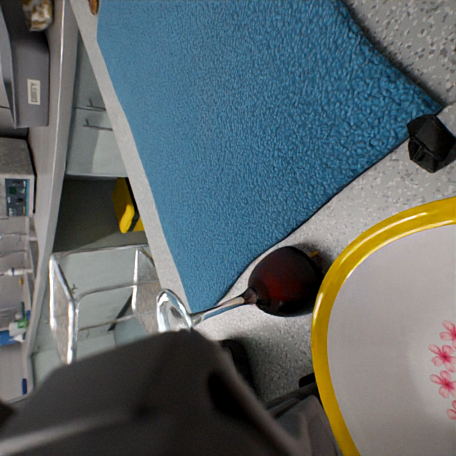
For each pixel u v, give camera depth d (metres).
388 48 0.247
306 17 0.296
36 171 1.928
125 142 0.715
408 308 0.234
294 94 0.313
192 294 0.514
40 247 2.146
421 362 0.240
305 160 0.306
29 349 3.593
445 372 0.229
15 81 1.248
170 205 0.553
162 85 0.536
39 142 1.707
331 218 0.293
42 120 1.412
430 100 0.222
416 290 0.225
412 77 0.235
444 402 0.232
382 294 0.233
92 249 1.863
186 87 0.475
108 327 4.116
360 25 0.263
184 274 0.531
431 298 0.226
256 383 0.406
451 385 0.228
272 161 0.343
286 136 0.324
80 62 1.173
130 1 0.601
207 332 0.495
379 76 0.247
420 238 0.195
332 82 0.278
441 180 0.225
